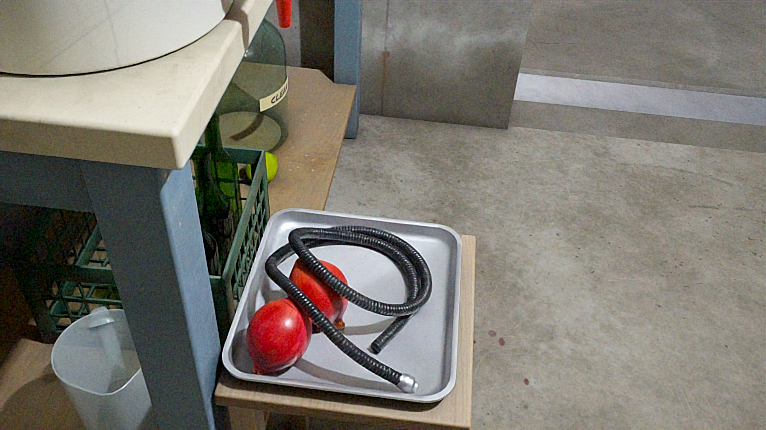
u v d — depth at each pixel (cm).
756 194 189.6
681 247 172.6
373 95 203.8
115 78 54.2
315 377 78.2
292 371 78.6
